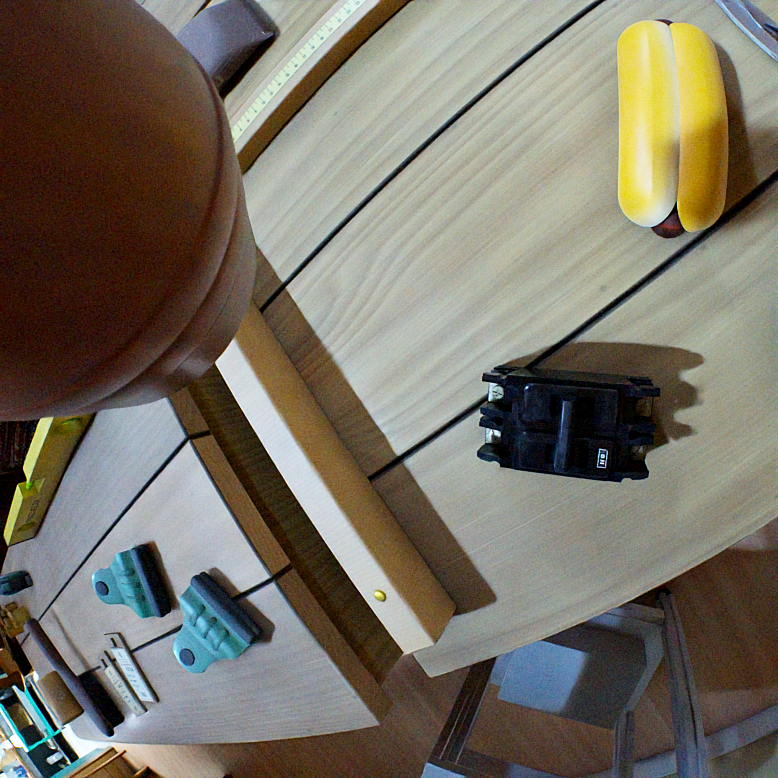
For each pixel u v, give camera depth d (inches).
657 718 38.08
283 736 14.44
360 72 11.52
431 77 10.65
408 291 11.75
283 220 13.25
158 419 14.68
